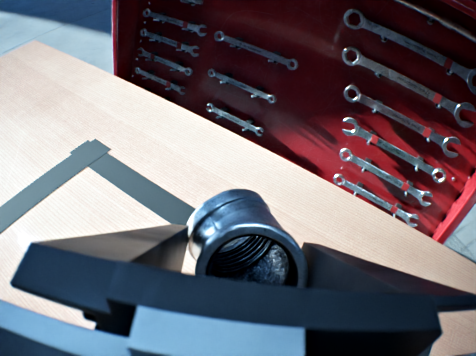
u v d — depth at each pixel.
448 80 0.565
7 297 0.275
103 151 0.434
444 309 0.056
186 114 0.512
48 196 0.371
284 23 0.688
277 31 0.704
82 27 2.370
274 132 0.815
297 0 0.651
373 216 0.420
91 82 0.545
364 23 0.584
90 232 0.348
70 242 0.064
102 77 0.560
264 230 0.129
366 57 0.616
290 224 0.395
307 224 0.398
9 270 0.296
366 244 0.388
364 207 0.429
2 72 0.548
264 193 0.423
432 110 0.607
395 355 0.052
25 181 0.380
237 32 0.750
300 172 0.458
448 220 0.633
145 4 0.837
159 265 0.088
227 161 0.453
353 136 0.720
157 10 0.828
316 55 0.686
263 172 0.448
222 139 0.482
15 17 2.522
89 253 0.057
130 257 0.061
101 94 0.523
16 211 0.347
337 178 0.782
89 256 0.056
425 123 0.626
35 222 0.343
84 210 0.366
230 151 0.467
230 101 0.840
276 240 0.132
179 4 0.789
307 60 0.700
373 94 0.660
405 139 0.662
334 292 0.051
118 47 0.868
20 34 2.249
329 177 0.791
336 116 0.722
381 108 0.641
